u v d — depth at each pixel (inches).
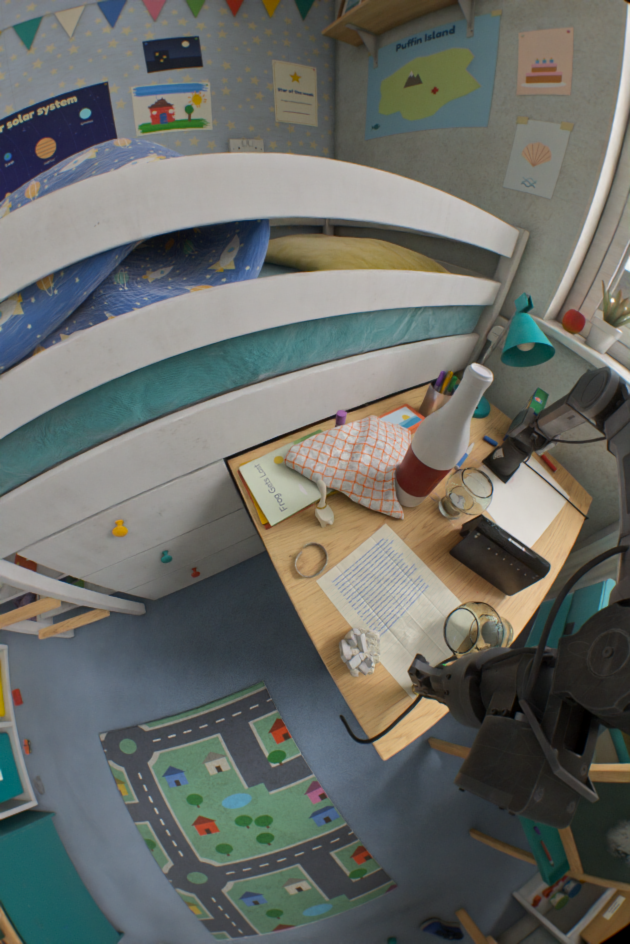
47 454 10.79
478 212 10.75
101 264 6.68
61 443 11.02
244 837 11.89
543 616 14.66
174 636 31.12
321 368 16.80
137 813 11.69
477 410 23.04
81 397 9.94
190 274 10.42
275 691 26.86
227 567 36.27
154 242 10.83
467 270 20.62
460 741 19.58
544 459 19.23
